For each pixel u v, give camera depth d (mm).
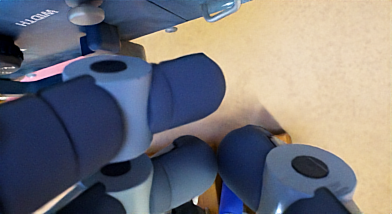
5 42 128
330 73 379
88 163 62
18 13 112
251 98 421
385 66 355
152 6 126
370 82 361
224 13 123
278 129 405
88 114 61
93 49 131
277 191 86
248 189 97
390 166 352
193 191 99
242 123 426
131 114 73
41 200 55
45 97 59
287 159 94
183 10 135
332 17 379
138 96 73
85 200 76
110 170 87
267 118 411
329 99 379
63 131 57
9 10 110
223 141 112
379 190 356
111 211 78
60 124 56
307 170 89
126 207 83
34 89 213
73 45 158
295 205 81
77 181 64
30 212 54
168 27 154
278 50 406
